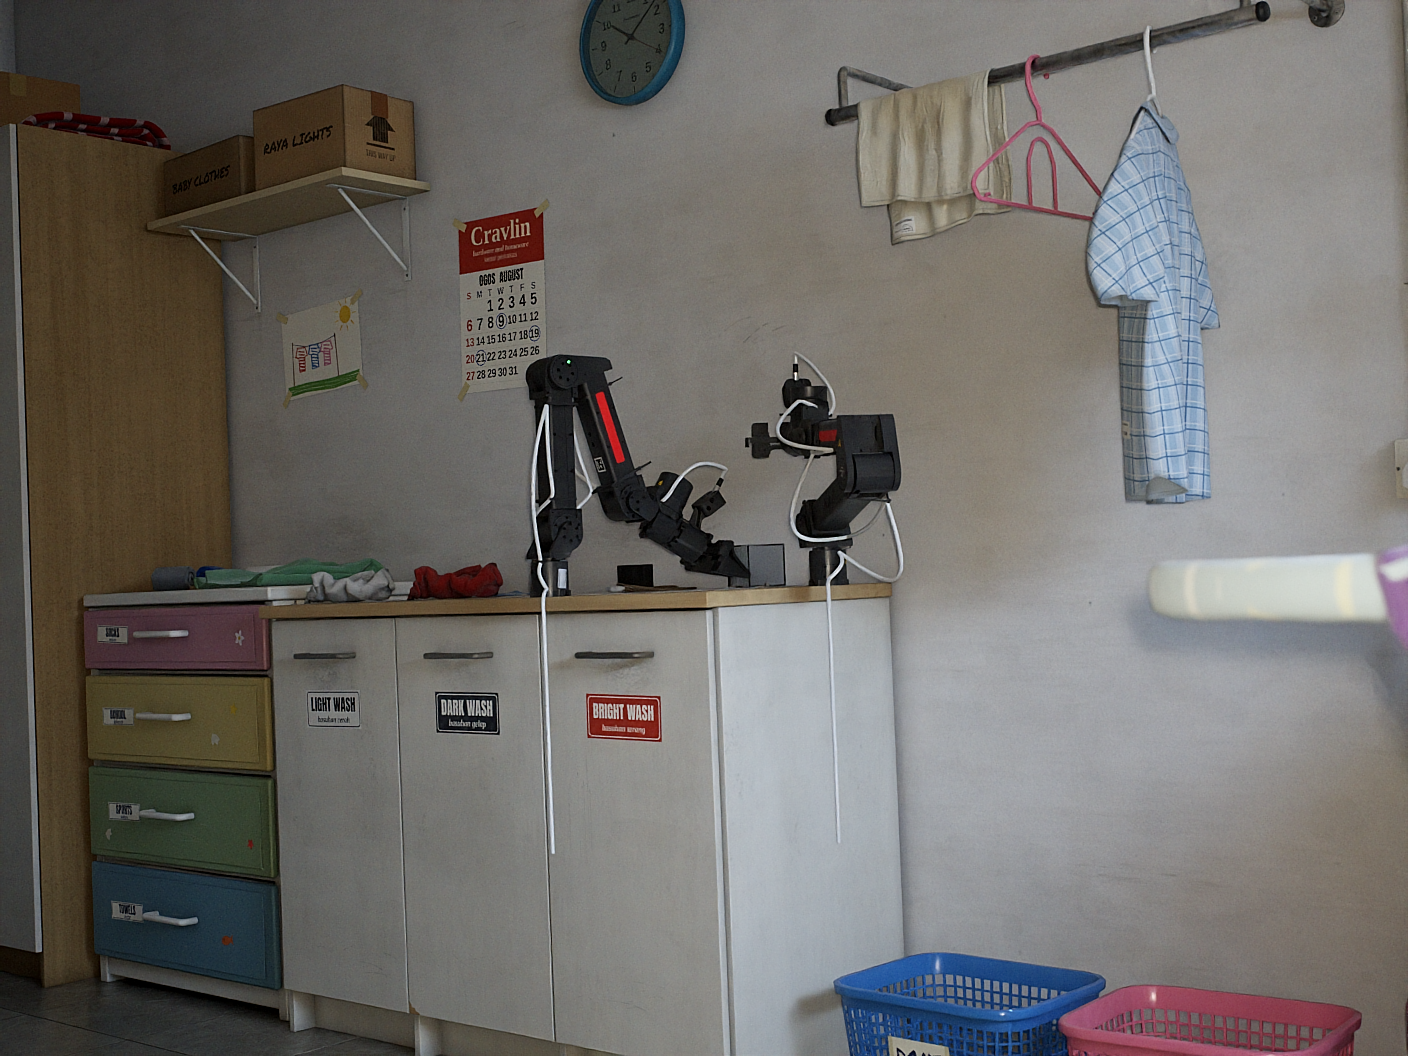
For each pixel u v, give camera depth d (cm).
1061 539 299.3
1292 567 93.3
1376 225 264.6
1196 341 258.4
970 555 310.9
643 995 293.1
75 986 408.6
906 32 318.6
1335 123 268.5
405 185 396.8
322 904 348.4
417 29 405.0
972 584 310.7
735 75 344.4
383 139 395.9
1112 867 293.7
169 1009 382.0
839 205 328.5
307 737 351.1
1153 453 242.7
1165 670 287.3
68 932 413.0
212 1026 365.3
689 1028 286.6
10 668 413.2
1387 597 87.7
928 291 316.1
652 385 359.2
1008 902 306.6
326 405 428.0
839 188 328.5
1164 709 287.4
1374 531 265.2
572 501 292.6
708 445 349.7
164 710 390.8
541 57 379.0
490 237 389.6
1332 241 268.9
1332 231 268.9
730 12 345.0
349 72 421.1
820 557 288.7
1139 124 245.0
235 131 451.0
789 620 298.0
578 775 302.4
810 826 299.9
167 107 470.6
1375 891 265.6
